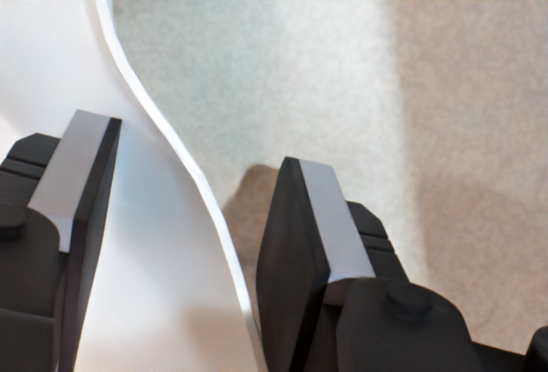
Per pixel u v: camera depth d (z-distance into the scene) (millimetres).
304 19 127
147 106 99
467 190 129
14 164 88
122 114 106
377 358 65
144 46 126
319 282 81
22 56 106
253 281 128
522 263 130
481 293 130
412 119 128
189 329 102
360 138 128
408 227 129
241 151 127
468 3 128
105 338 113
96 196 80
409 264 129
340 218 96
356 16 128
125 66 99
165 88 127
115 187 112
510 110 129
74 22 108
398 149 129
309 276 83
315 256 84
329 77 128
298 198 98
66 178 81
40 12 107
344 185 128
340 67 128
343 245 89
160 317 107
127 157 108
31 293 56
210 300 99
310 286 82
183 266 103
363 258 87
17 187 83
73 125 97
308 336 82
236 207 128
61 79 108
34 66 107
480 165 129
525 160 129
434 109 129
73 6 108
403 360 66
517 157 129
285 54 127
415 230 129
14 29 106
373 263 95
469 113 129
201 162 127
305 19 127
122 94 104
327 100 128
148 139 104
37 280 59
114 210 112
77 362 115
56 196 76
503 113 129
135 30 126
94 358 114
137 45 126
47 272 60
